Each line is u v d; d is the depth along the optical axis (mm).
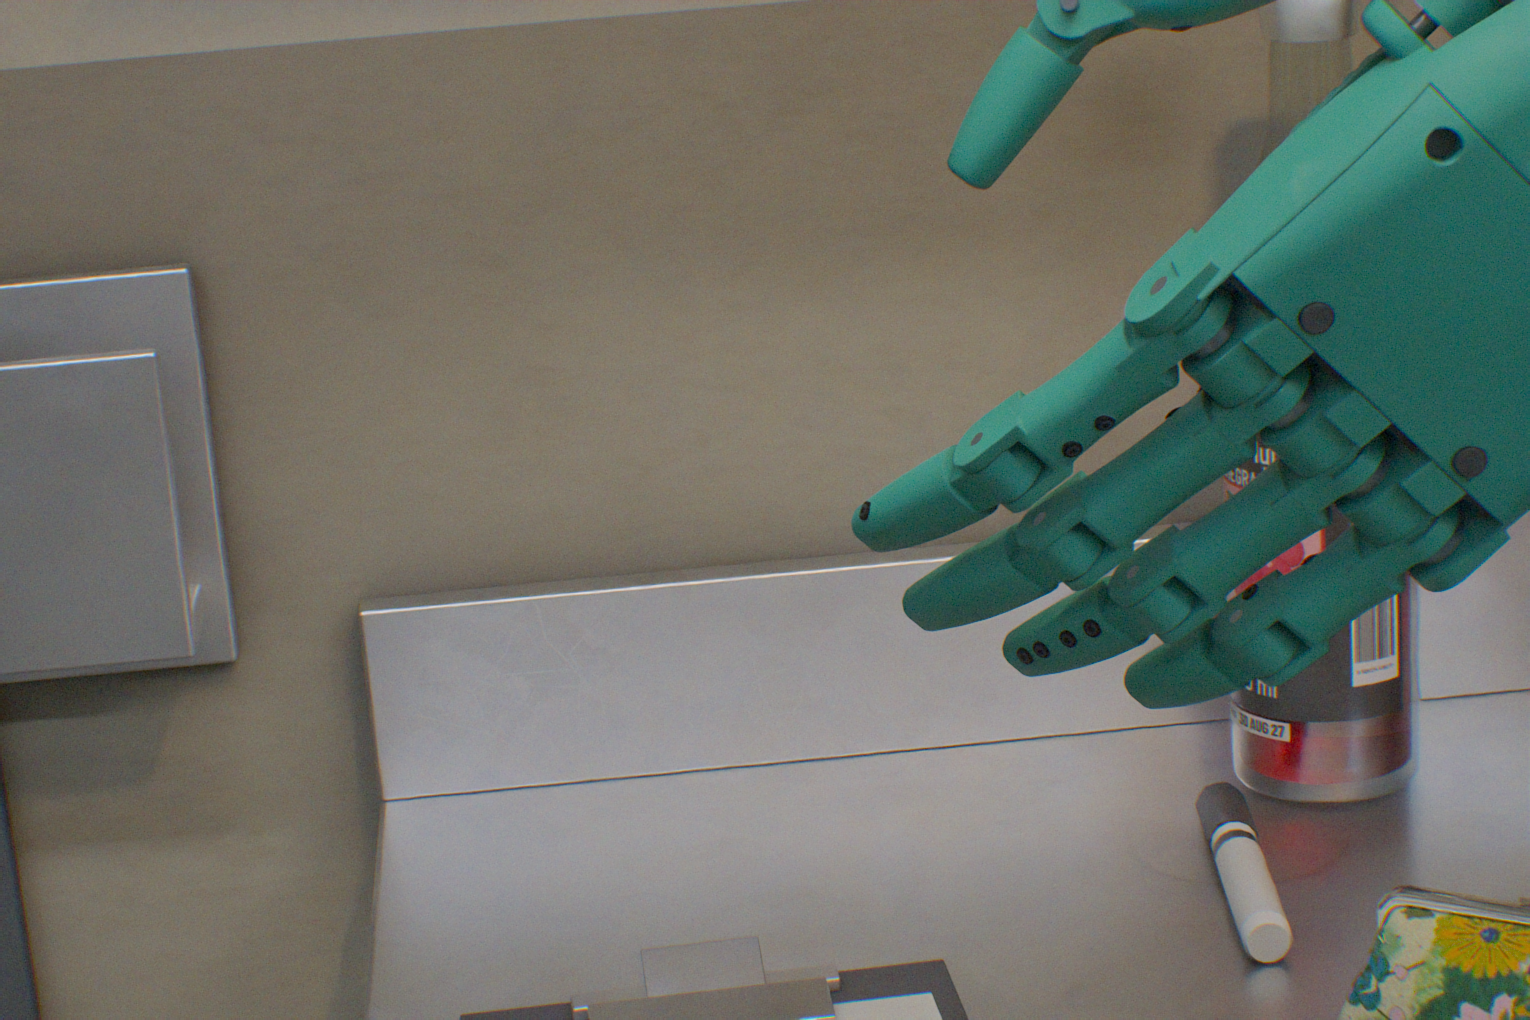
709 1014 1048
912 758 1274
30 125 1205
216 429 1244
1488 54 517
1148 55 1234
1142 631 582
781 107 1228
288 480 1252
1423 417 543
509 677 1258
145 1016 1310
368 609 1248
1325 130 528
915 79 1229
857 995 1064
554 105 1220
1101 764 1254
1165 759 1254
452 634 1251
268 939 1305
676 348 1251
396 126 1217
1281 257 528
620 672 1262
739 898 1154
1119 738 1279
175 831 1289
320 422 1247
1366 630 1174
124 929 1299
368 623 1247
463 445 1254
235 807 1288
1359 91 529
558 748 1268
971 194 1244
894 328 1256
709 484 1267
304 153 1217
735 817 1228
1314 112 547
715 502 1270
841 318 1253
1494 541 559
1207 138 1245
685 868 1184
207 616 1252
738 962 1068
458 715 1261
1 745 1272
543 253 1236
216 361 1236
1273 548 565
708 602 1257
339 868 1299
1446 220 524
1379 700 1183
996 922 1119
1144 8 541
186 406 1228
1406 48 526
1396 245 526
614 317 1245
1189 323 538
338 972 1312
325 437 1249
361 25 1205
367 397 1246
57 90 1202
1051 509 571
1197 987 1058
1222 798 1167
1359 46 1240
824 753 1279
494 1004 1083
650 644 1260
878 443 1269
